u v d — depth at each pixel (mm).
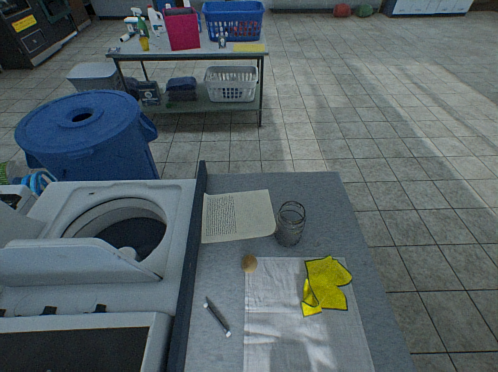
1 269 557
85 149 1304
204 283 763
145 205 1052
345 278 756
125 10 5710
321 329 675
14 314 695
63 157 1293
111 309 702
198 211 861
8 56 3761
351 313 702
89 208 997
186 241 852
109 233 1179
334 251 837
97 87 2495
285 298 731
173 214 949
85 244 436
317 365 621
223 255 828
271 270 791
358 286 756
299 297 733
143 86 2567
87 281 713
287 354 636
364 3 6227
